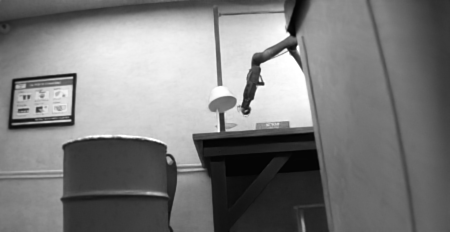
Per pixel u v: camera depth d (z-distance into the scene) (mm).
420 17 343
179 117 3540
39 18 3825
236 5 3820
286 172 3317
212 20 3780
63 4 3699
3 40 3772
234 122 3524
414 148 346
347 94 517
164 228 1668
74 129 3523
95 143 1588
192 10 3811
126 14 3812
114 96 3598
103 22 3794
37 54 3721
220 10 3807
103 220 1509
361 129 479
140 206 1575
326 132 632
